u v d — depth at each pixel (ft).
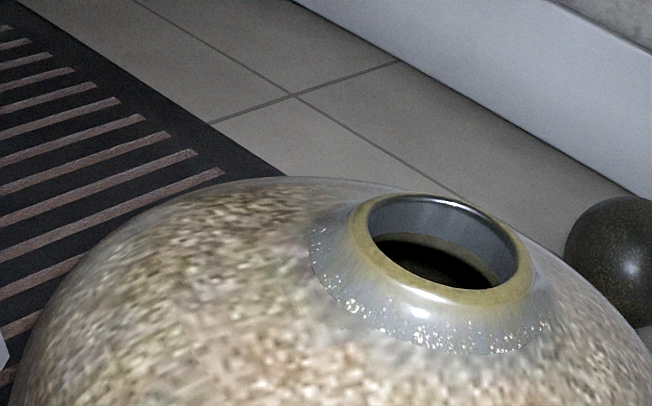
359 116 2.253
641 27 2.212
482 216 0.680
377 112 2.291
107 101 2.008
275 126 2.123
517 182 2.196
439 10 2.445
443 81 2.493
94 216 1.695
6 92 1.942
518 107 2.398
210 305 0.617
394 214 0.681
